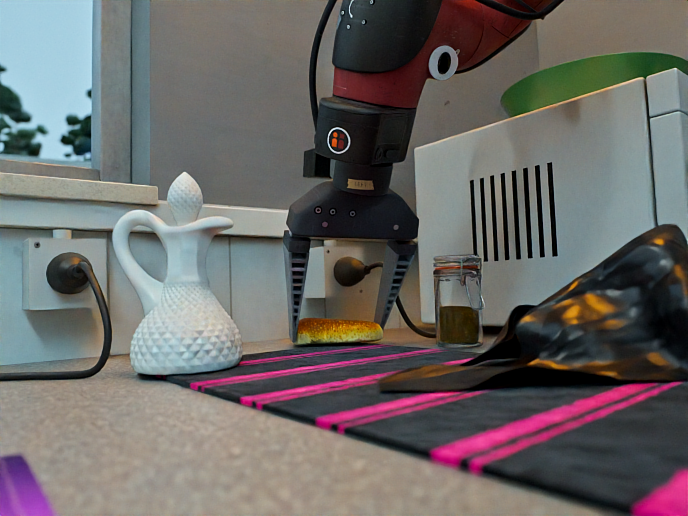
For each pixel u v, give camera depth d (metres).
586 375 0.306
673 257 0.327
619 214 0.539
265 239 0.720
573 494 0.152
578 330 0.348
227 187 0.697
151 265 0.622
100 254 0.541
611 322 0.349
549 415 0.240
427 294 0.750
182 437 0.239
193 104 0.675
